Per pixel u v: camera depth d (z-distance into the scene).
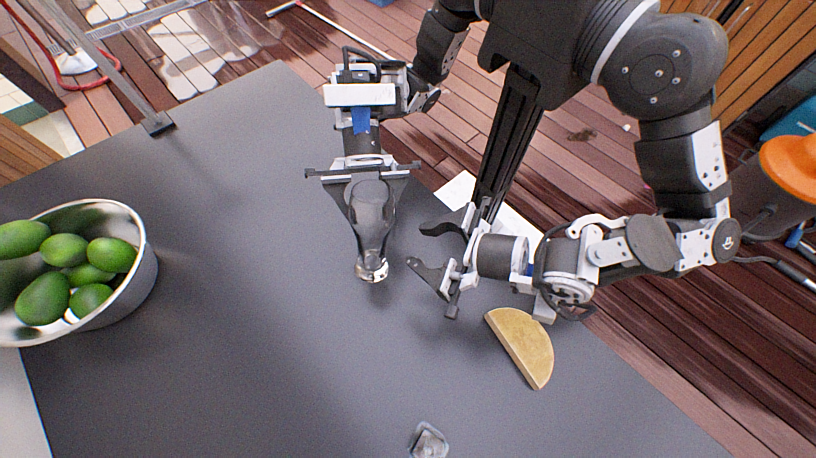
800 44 1.462
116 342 0.541
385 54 2.239
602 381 0.525
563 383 0.522
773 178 1.297
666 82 0.332
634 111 0.366
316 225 0.658
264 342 0.545
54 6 0.547
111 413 0.491
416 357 0.538
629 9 0.343
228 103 0.829
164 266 0.608
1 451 0.415
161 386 0.510
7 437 0.432
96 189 0.692
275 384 0.514
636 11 0.340
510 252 0.355
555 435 0.487
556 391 0.516
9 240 0.484
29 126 1.879
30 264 0.548
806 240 1.572
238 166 0.729
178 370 0.522
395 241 0.643
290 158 0.743
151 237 0.638
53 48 2.267
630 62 0.346
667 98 0.337
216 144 0.760
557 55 0.393
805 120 1.662
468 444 0.479
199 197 0.686
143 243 0.522
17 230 0.494
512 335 0.529
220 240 0.637
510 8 0.403
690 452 0.479
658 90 0.339
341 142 0.770
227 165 0.730
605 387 0.520
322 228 0.654
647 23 0.332
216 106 0.823
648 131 0.382
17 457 0.426
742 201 1.435
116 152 0.743
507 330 0.533
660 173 0.393
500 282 0.605
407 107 0.582
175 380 0.514
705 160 0.366
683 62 0.315
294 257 0.622
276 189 0.700
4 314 0.495
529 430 0.490
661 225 0.353
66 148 1.802
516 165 0.682
